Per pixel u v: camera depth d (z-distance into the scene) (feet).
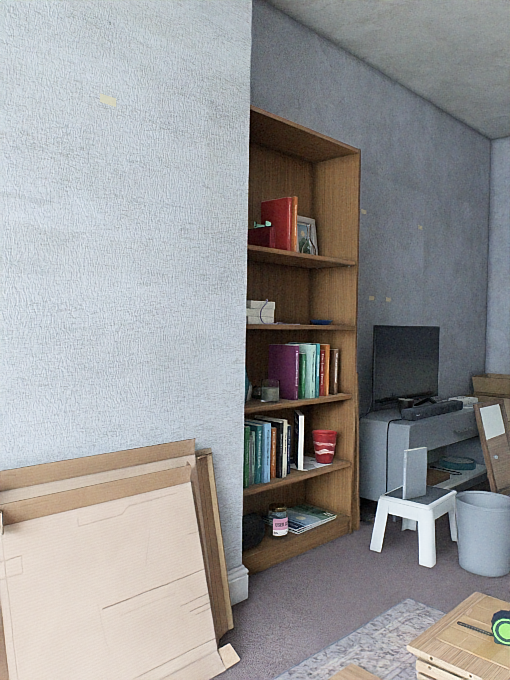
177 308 5.826
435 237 12.429
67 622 4.434
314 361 8.171
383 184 10.861
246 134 6.452
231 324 6.377
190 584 5.281
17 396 4.668
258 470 7.426
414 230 11.761
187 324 5.926
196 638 5.186
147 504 5.180
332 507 8.959
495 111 12.510
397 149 11.189
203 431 6.129
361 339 10.484
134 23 5.350
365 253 10.492
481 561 7.302
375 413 10.256
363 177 10.372
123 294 5.362
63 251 4.917
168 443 5.597
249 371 8.293
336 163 8.870
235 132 6.329
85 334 5.093
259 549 7.378
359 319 10.417
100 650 4.553
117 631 4.690
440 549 8.169
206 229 6.071
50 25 4.763
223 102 6.187
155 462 5.507
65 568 4.526
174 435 5.849
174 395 5.833
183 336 5.893
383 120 10.797
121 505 4.999
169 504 5.341
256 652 5.520
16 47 4.566
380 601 6.593
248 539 7.293
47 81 4.762
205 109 6.008
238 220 6.405
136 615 4.839
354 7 8.513
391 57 10.093
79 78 4.969
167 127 5.664
